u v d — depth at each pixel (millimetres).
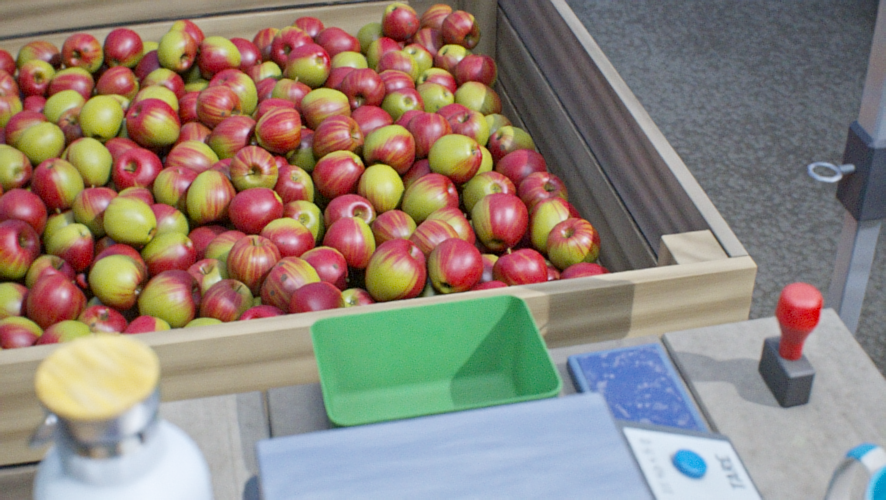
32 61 1780
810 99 3154
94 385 472
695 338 923
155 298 1342
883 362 2298
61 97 1718
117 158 1577
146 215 1442
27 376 1099
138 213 1436
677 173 1369
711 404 864
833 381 885
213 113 1659
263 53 1911
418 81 1821
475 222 1491
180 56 1794
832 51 3394
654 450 733
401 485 659
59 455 499
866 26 3546
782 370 852
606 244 1631
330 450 679
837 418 852
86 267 1465
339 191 1562
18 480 1162
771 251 2591
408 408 854
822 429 843
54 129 1626
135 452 481
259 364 1152
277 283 1352
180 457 506
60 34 1945
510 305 856
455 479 663
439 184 1524
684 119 3047
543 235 1486
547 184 1555
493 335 865
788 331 837
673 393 853
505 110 2070
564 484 662
